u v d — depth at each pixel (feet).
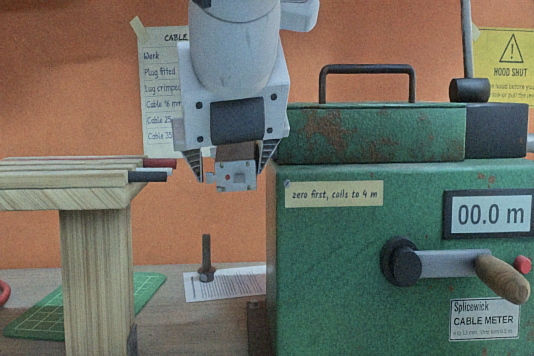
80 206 1.551
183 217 3.025
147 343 2.056
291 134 1.710
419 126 1.738
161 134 2.957
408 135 1.739
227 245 3.063
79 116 2.918
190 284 2.676
